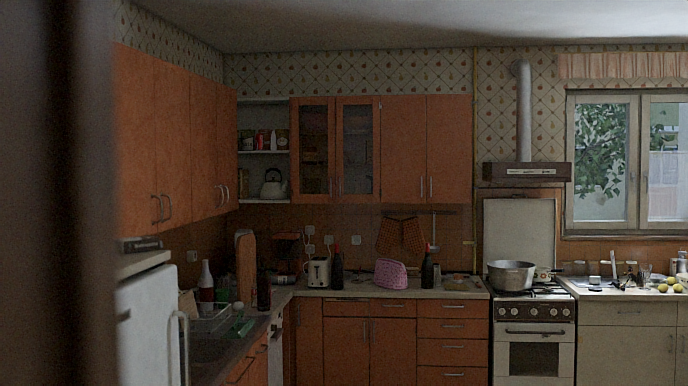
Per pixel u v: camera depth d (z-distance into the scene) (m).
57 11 0.296
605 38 3.900
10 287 0.260
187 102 2.779
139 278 1.732
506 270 3.680
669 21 3.397
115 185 0.357
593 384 3.685
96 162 0.312
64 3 0.297
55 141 0.295
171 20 3.323
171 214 2.479
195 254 3.690
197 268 3.837
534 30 3.659
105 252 0.345
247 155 4.413
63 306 0.302
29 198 0.274
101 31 0.340
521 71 3.943
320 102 4.003
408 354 3.797
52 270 0.292
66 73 0.299
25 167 0.271
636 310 3.630
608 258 4.186
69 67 0.299
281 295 3.680
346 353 3.841
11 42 0.261
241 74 4.400
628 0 2.946
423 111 3.933
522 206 4.188
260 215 4.442
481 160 4.248
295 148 4.040
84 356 0.307
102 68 0.342
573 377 3.761
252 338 2.822
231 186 3.483
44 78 0.286
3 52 0.255
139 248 1.930
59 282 0.298
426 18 3.339
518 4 3.035
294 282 3.985
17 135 0.265
